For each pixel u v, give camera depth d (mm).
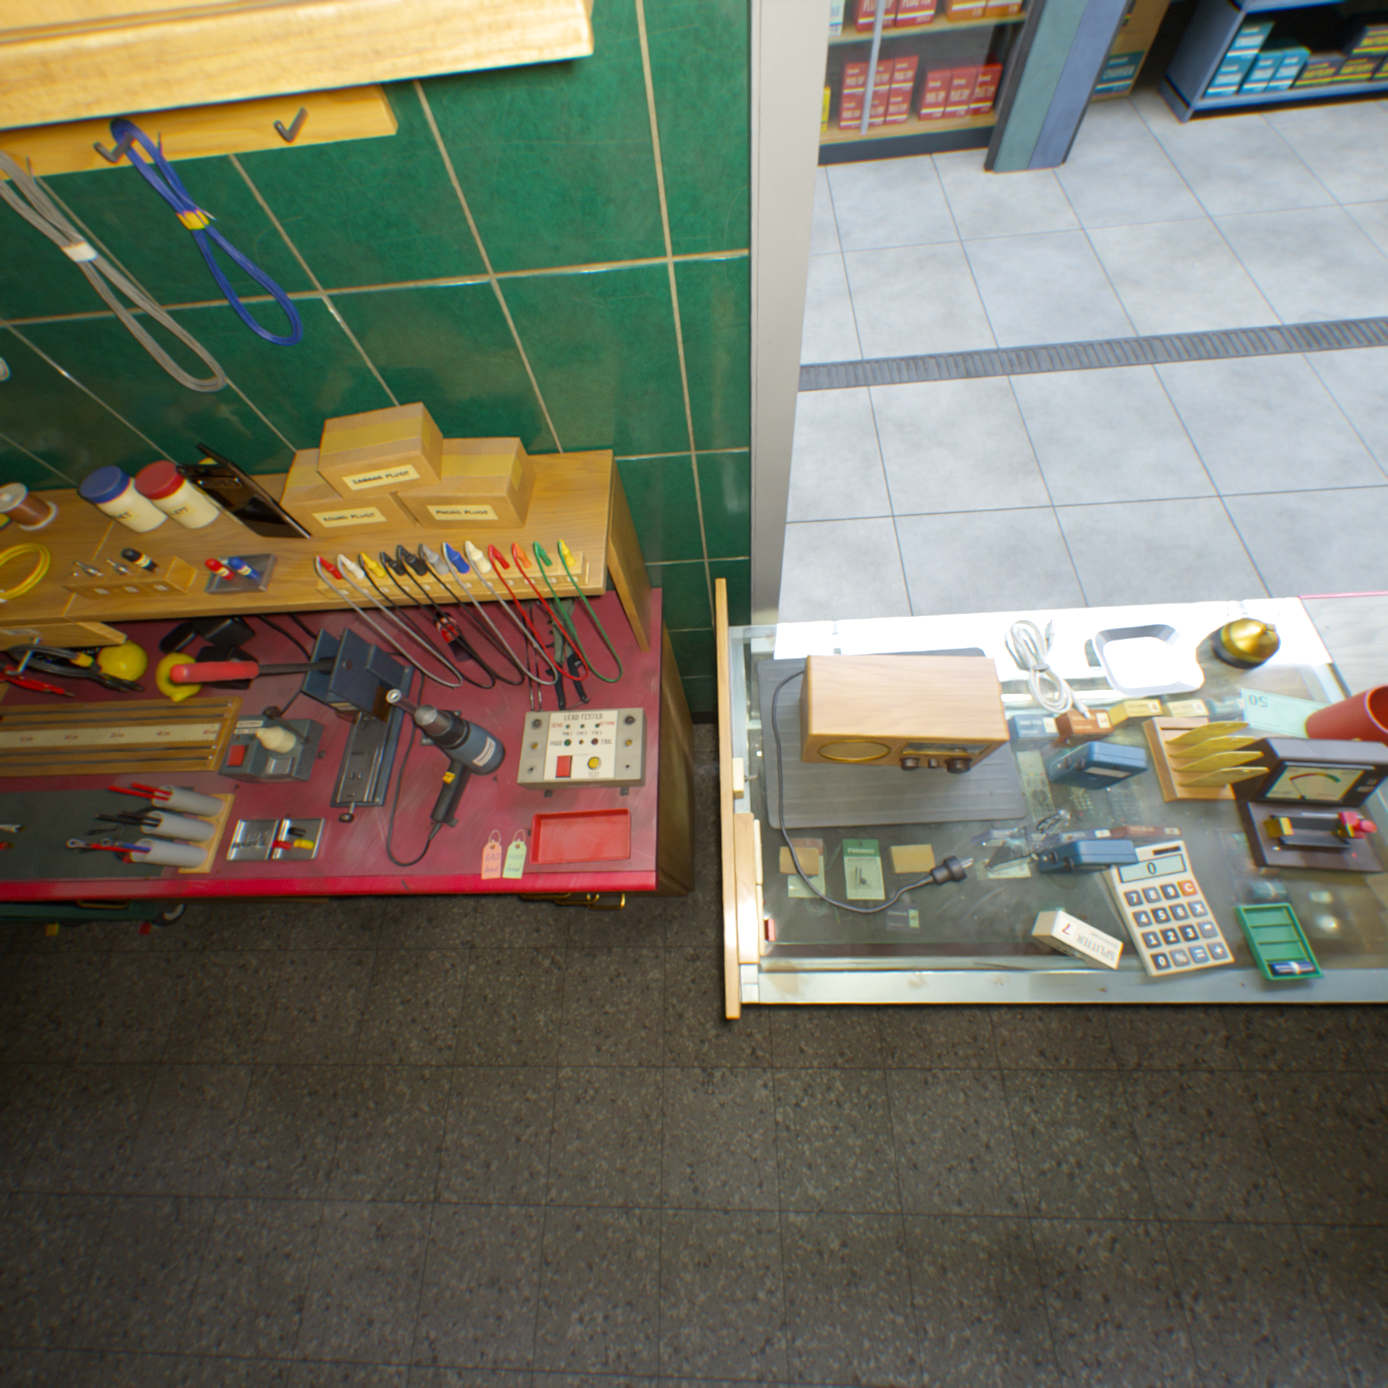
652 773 1016
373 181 545
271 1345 1373
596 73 478
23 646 831
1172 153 3125
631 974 1646
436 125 508
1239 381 2398
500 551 778
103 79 272
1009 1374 1251
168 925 1778
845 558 2190
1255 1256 1297
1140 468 2252
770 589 1043
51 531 868
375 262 610
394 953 1724
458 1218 1445
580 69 476
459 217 573
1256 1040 1461
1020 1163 1399
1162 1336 1256
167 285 630
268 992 1707
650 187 551
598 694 1090
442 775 1047
